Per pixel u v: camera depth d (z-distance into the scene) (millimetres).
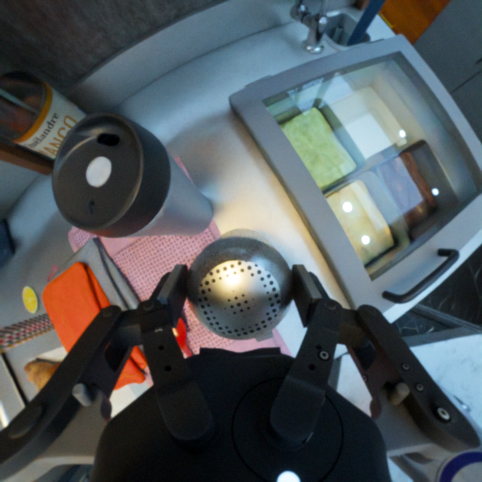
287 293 113
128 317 87
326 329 72
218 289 107
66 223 285
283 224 270
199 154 277
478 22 663
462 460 208
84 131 95
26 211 291
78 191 97
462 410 259
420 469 229
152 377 52
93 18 160
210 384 57
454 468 208
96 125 96
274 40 277
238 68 278
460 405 268
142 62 238
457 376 314
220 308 108
